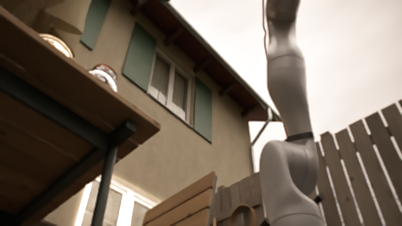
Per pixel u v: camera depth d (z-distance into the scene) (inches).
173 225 43.44
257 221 97.27
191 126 201.49
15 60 24.09
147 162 159.24
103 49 170.84
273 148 22.96
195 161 191.05
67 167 34.10
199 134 206.73
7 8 49.43
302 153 22.81
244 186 108.31
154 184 156.33
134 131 27.92
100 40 172.16
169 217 45.75
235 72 234.42
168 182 164.72
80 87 25.80
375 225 72.11
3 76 23.69
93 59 161.55
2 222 40.28
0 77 23.47
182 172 177.06
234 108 266.59
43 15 50.86
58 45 26.81
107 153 28.06
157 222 47.69
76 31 42.91
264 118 278.83
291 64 26.22
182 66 230.51
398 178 73.13
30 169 34.65
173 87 223.37
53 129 29.69
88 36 164.18
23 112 28.18
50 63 24.16
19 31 22.26
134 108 27.74
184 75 232.79
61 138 30.60
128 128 27.59
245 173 232.34
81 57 155.67
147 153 162.07
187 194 45.86
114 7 195.82
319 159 91.19
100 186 25.88
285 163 21.65
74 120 26.90
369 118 85.60
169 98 203.77
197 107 217.88
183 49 237.60
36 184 36.85
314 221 19.42
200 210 40.78
